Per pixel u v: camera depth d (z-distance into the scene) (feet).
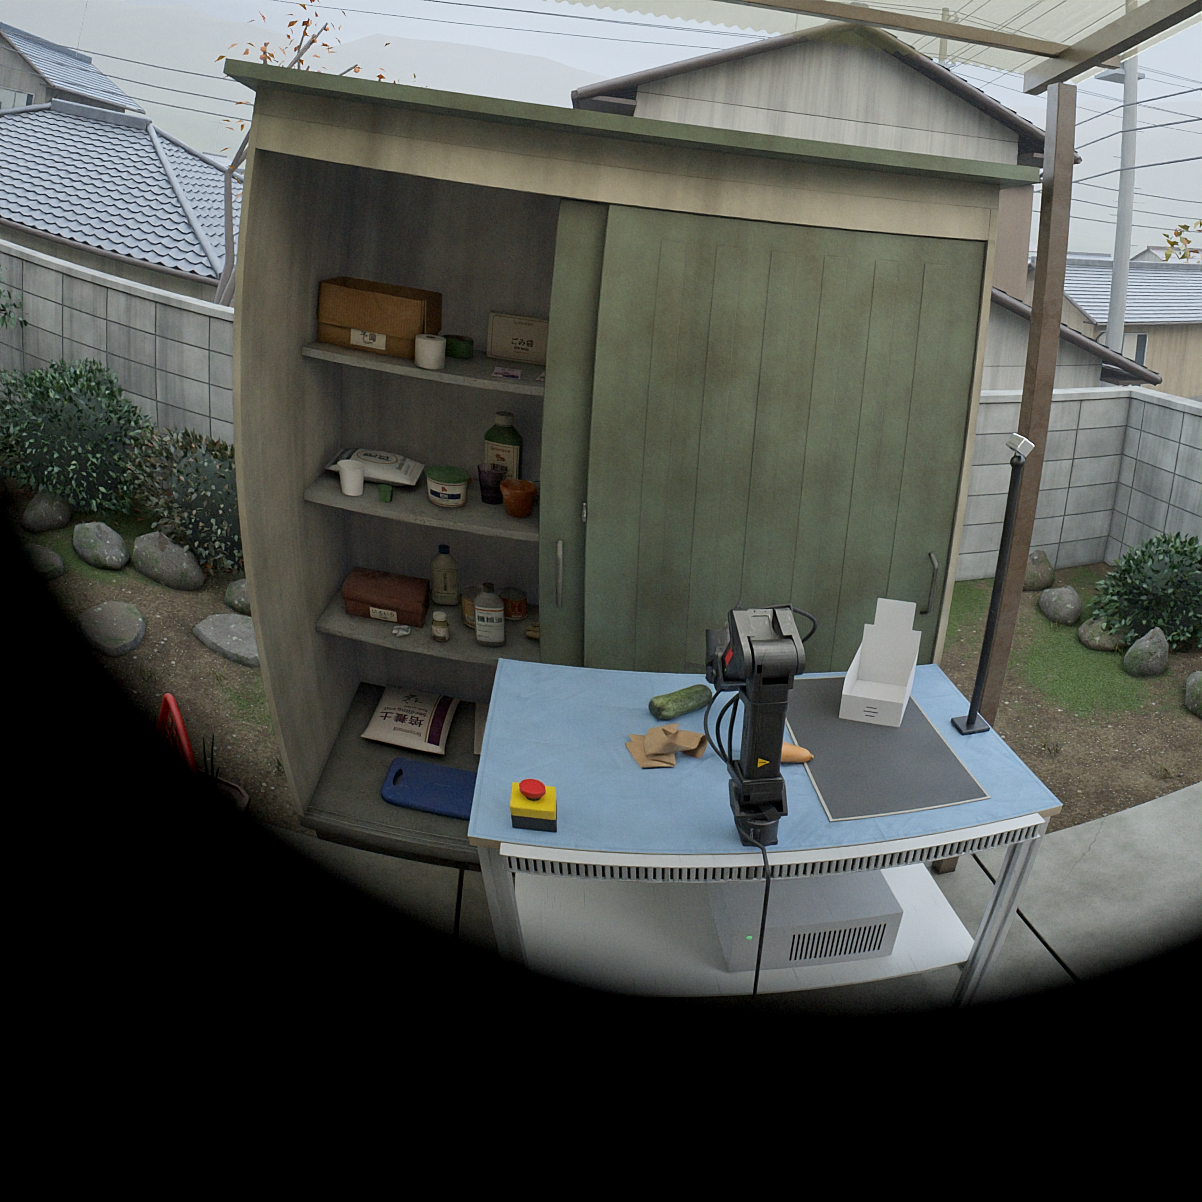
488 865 2.340
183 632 6.573
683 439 4.997
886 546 5.247
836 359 5.338
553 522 4.763
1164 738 7.883
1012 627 5.043
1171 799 5.336
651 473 4.901
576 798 2.889
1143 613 10.911
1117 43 5.030
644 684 4.288
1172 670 9.905
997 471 14.848
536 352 6.871
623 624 4.675
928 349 5.520
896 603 4.727
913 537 5.303
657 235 5.141
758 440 5.122
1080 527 15.182
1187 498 13.332
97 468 8.426
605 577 4.704
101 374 9.653
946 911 3.482
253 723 5.488
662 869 2.463
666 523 4.877
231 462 9.215
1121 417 15.746
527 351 6.852
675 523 4.893
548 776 3.033
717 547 4.940
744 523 5.015
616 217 5.085
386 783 4.368
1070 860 4.590
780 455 5.150
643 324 5.038
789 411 5.210
